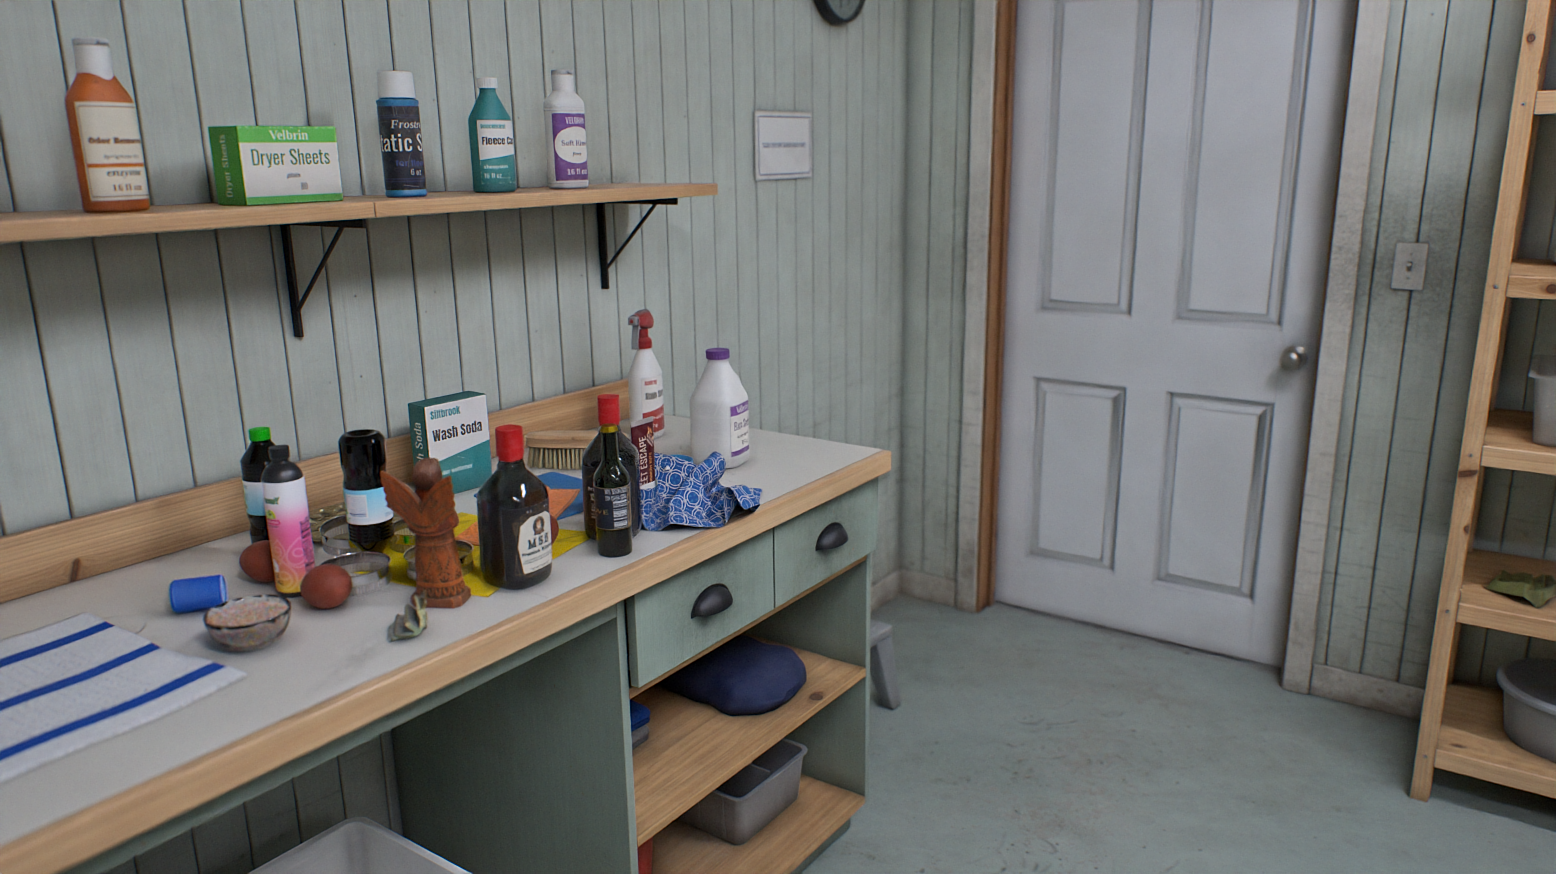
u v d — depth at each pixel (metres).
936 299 3.480
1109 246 3.233
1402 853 2.381
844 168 3.159
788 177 2.927
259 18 1.722
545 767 1.852
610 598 1.581
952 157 3.346
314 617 1.460
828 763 2.471
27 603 1.520
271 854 1.938
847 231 3.218
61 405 1.565
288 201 1.613
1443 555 2.808
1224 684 3.135
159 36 1.606
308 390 1.876
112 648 1.364
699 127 2.616
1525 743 2.509
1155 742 2.837
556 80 2.028
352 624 1.436
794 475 2.062
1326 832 2.457
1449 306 2.685
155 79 1.609
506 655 1.430
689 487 1.832
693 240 2.654
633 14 2.387
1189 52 2.994
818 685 2.277
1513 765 2.454
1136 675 3.195
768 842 2.273
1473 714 2.674
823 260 3.134
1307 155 2.883
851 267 3.263
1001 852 2.404
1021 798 2.602
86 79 1.383
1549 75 2.478
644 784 1.930
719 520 1.810
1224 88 2.964
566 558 1.658
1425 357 2.737
